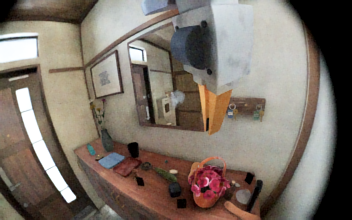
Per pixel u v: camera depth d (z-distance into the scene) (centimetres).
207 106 15.2
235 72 8.0
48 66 74.6
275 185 36.7
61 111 93.6
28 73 64.2
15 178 56.8
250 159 44.1
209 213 33.0
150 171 63.8
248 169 45.9
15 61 47.2
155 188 50.9
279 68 25.1
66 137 100.0
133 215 65.1
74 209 108.9
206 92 13.4
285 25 15.9
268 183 39.4
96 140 122.7
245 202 31.2
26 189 64.6
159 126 70.1
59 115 92.2
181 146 67.6
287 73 23.5
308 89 18.4
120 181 57.9
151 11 9.0
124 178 60.1
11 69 45.6
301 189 19.9
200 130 55.1
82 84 109.0
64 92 93.7
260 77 31.6
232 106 42.2
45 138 86.7
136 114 81.0
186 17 6.9
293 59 19.7
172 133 68.3
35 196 71.3
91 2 62.9
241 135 44.4
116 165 73.2
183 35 7.3
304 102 21.4
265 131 36.5
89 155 90.0
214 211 33.1
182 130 63.5
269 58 26.4
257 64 30.5
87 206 125.6
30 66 59.5
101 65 85.1
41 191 78.1
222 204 34.8
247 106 38.1
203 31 6.4
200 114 52.3
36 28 52.3
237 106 40.8
